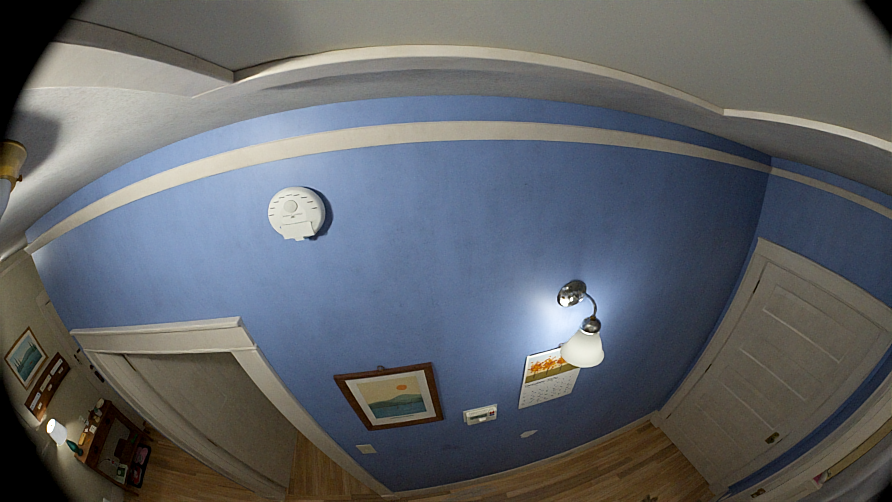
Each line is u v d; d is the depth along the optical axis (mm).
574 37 188
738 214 1041
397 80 363
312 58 191
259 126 446
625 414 1776
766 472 752
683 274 1078
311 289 653
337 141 504
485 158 624
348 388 832
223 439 1081
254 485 1125
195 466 1291
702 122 563
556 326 962
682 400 1786
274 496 1246
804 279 870
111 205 341
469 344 885
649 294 1054
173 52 77
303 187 529
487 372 982
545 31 181
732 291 1394
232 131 427
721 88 234
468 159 615
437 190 630
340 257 638
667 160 766
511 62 251
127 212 383
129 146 232
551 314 924
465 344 881
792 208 911
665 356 1443
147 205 407
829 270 705
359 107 496
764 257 1129
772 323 1091
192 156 413
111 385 492
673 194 840
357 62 214
